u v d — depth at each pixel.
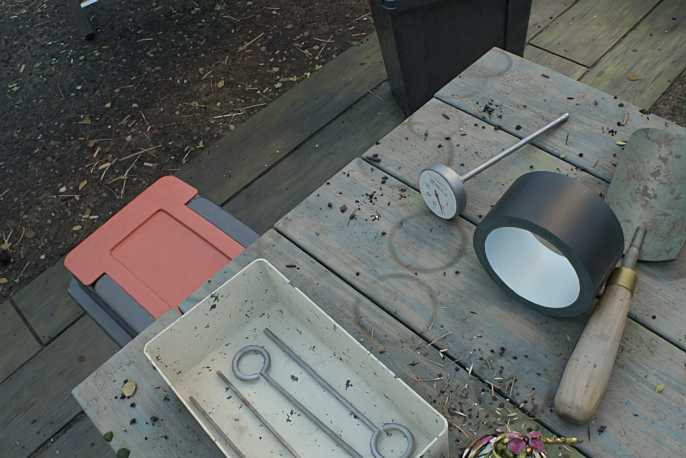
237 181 1.764
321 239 0.553
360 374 0.455
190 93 2.081
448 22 1.559
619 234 0.424
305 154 1.793
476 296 0.492
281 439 0.432
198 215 0.981
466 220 0.549
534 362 0.448
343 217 0.566
